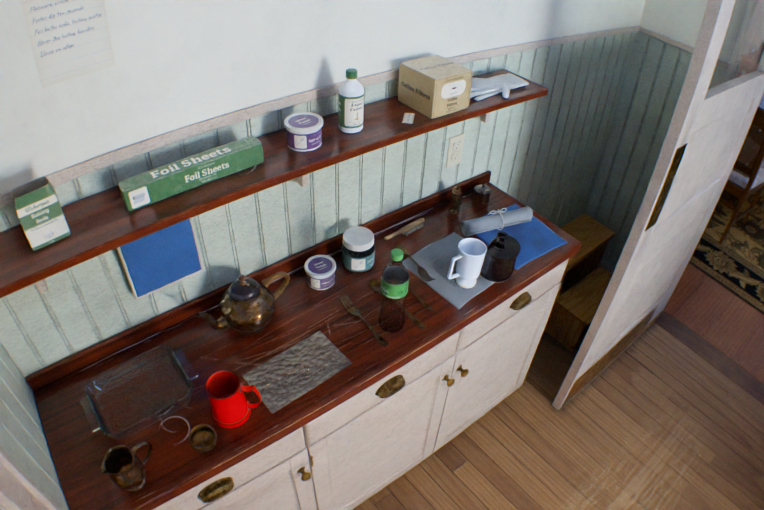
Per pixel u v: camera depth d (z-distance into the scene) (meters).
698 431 2.114
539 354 2.466
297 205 1.397
